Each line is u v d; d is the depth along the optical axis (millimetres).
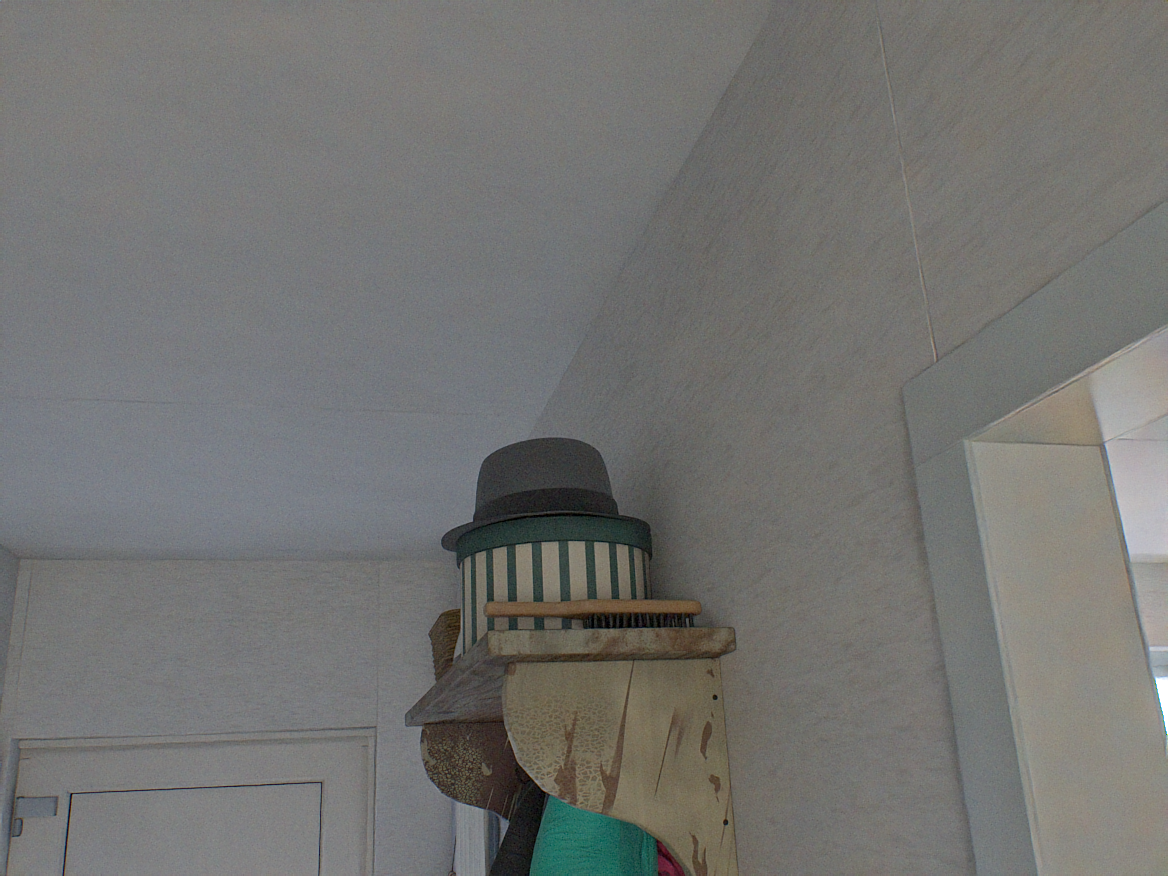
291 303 1517
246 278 1438
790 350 917
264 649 3045
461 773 1837
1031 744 597
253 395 1854
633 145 1182
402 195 1258
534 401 1952
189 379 1770
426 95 1079
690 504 1160
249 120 1104
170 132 1117
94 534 2739
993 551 633
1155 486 2802
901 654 725
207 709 2956
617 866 1144
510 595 1151
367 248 1376
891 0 765
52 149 1135
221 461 2204
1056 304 573
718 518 1075
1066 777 596
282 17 961
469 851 2088
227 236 1329
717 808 1007
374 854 2972
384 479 2388
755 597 976
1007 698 604
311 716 3017
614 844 1153
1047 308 581
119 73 1023
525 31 995
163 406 1884
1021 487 653
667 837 986
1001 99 633
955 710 654
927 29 716
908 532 721
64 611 2948
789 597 904
